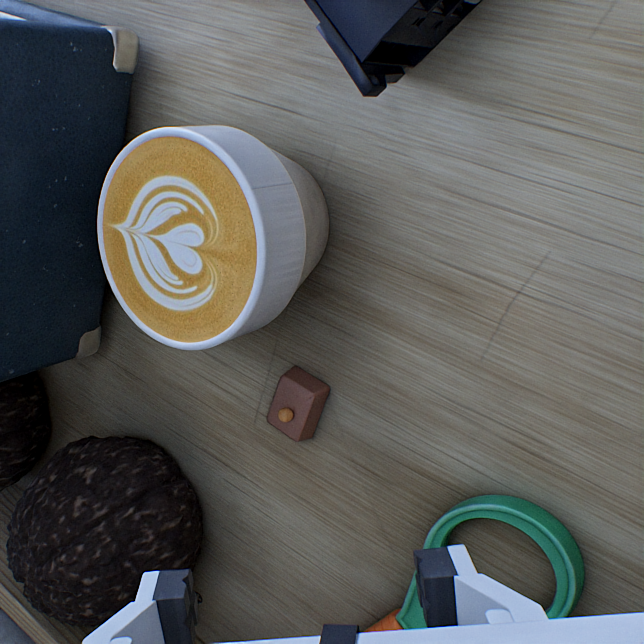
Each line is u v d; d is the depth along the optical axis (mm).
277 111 336
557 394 287
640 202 253
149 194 302
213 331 297
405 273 315
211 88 356
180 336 310
